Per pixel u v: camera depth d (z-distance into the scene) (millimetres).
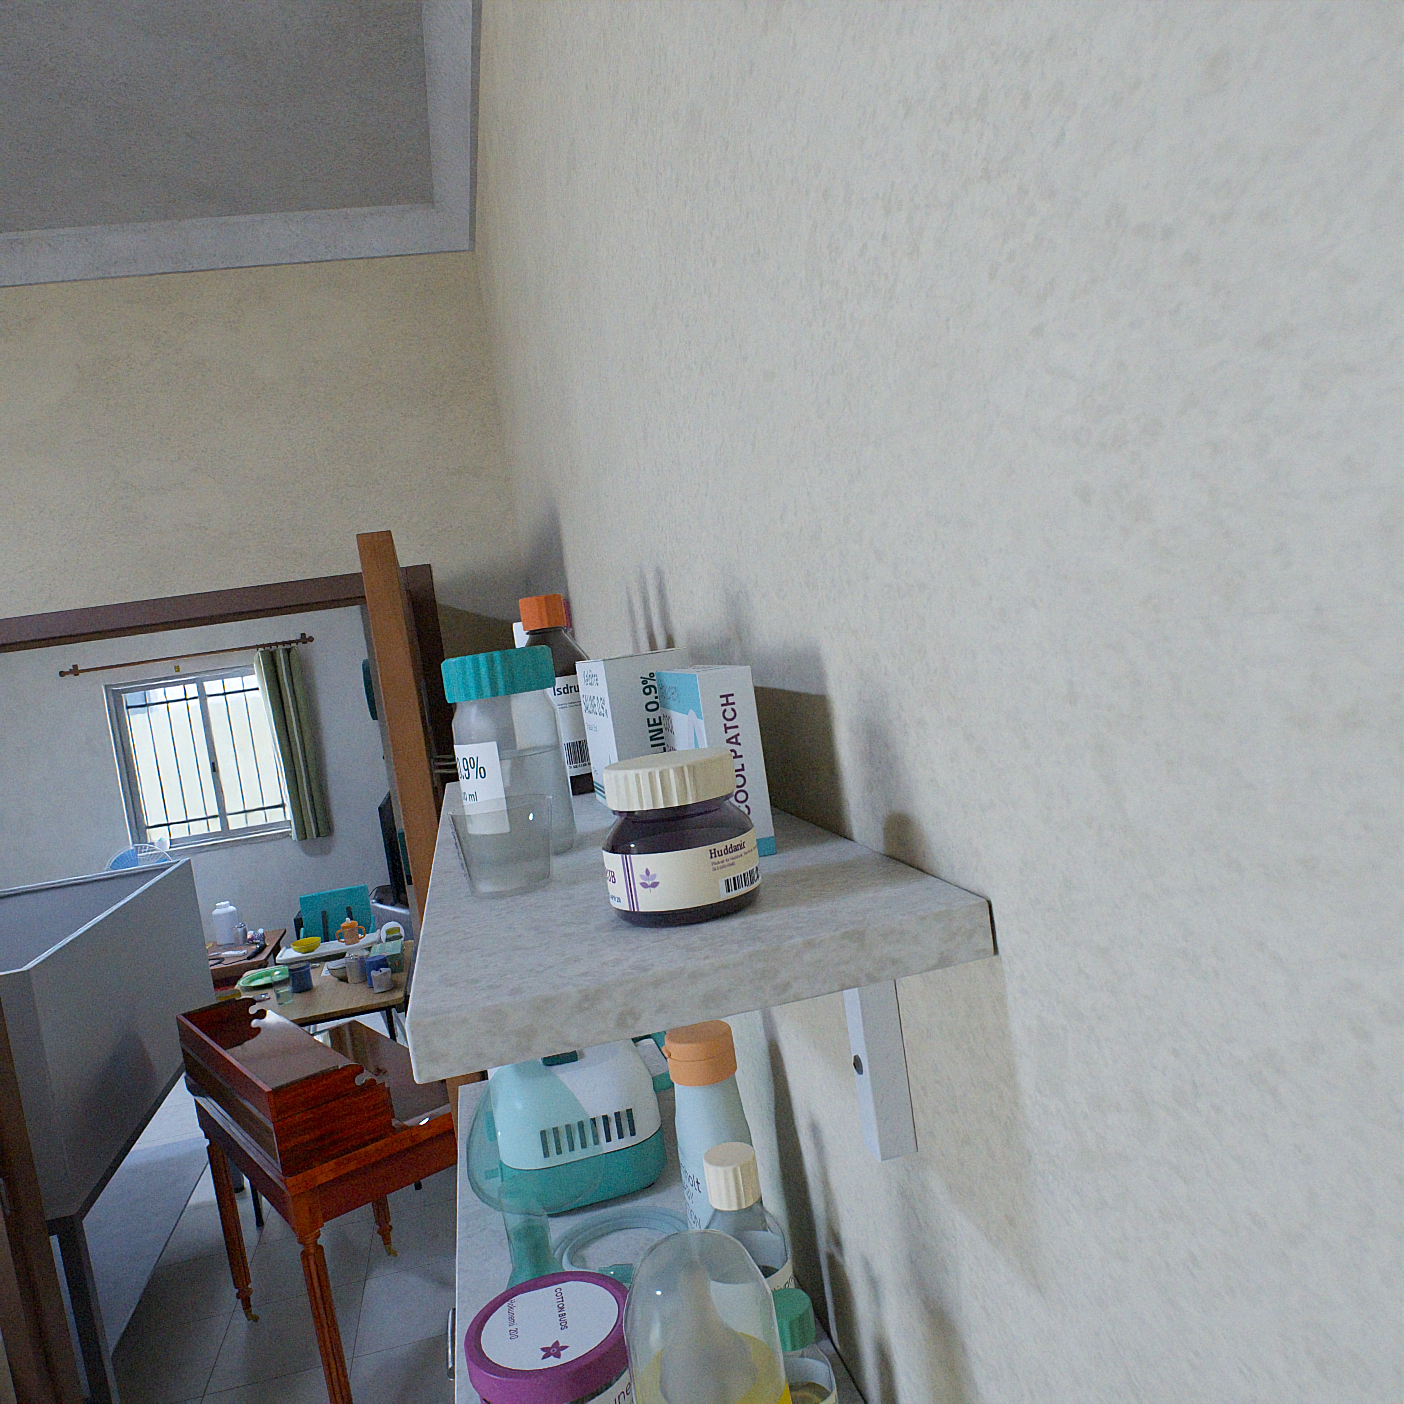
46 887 3921
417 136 1718
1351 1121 188
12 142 1544
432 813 1198
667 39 511
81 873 6598
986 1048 335
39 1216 2056
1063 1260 305
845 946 306
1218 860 213
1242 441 189
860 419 356
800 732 477
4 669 6473
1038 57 229
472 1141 913
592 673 592
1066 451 243
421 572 2046
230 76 1470
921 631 335
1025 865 292
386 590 1180
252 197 1840
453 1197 3800
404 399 2034
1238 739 202
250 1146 2612
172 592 1956
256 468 1981
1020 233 247
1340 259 163
